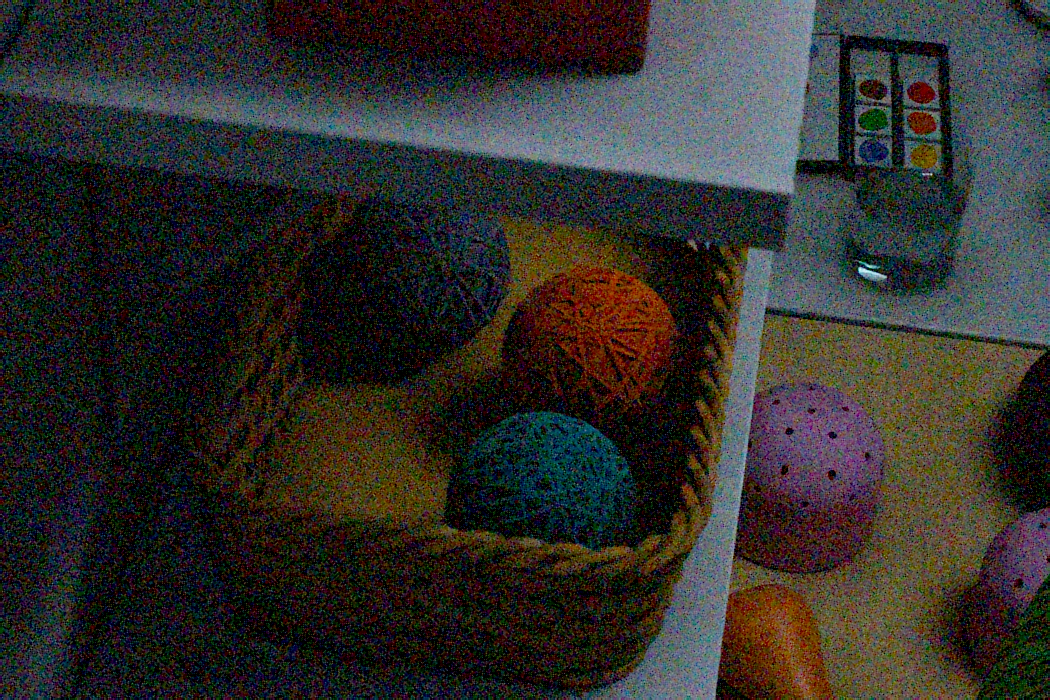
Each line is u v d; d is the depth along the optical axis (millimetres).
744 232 692
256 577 888
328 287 1053
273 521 852
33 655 838
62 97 700
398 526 852
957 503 1574
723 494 988
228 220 1051
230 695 898
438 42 719
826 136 1841
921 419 1633
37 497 816
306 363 1025
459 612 878
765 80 720
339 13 716
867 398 1646
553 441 889
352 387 1016
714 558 961
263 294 945
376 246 988
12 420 776
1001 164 1850
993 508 1572
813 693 1396
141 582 939
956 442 1617
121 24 728
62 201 798
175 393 997
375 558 863
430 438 995
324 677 907
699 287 1074
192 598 934
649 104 709
